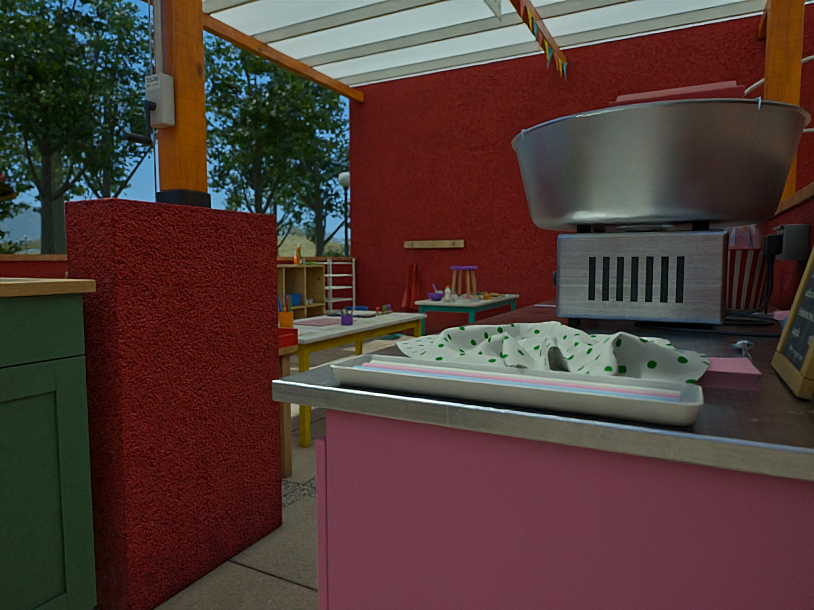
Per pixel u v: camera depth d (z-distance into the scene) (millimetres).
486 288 6296
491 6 3712
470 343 736
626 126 859
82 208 1383
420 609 522
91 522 1327
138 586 1426
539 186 1020
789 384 513
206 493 1620
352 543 554
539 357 627
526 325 798
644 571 425
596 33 5221
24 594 1203
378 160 6841
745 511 390
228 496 1699
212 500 1642
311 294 5916
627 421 417
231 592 1547
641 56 5389
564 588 455
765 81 2012
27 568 1207
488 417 455
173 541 1520
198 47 1603
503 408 454
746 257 1277
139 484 1419
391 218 6811
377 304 6990
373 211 6925
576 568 449
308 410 2748
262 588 1566
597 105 5608
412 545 521
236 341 1708
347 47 5672
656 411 403
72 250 1414
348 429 546
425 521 513
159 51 1536
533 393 445
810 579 375
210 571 1644
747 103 821
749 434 385
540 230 5964
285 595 1533
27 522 1204
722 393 503
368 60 6042
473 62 5809
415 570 521
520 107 5975
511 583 477
